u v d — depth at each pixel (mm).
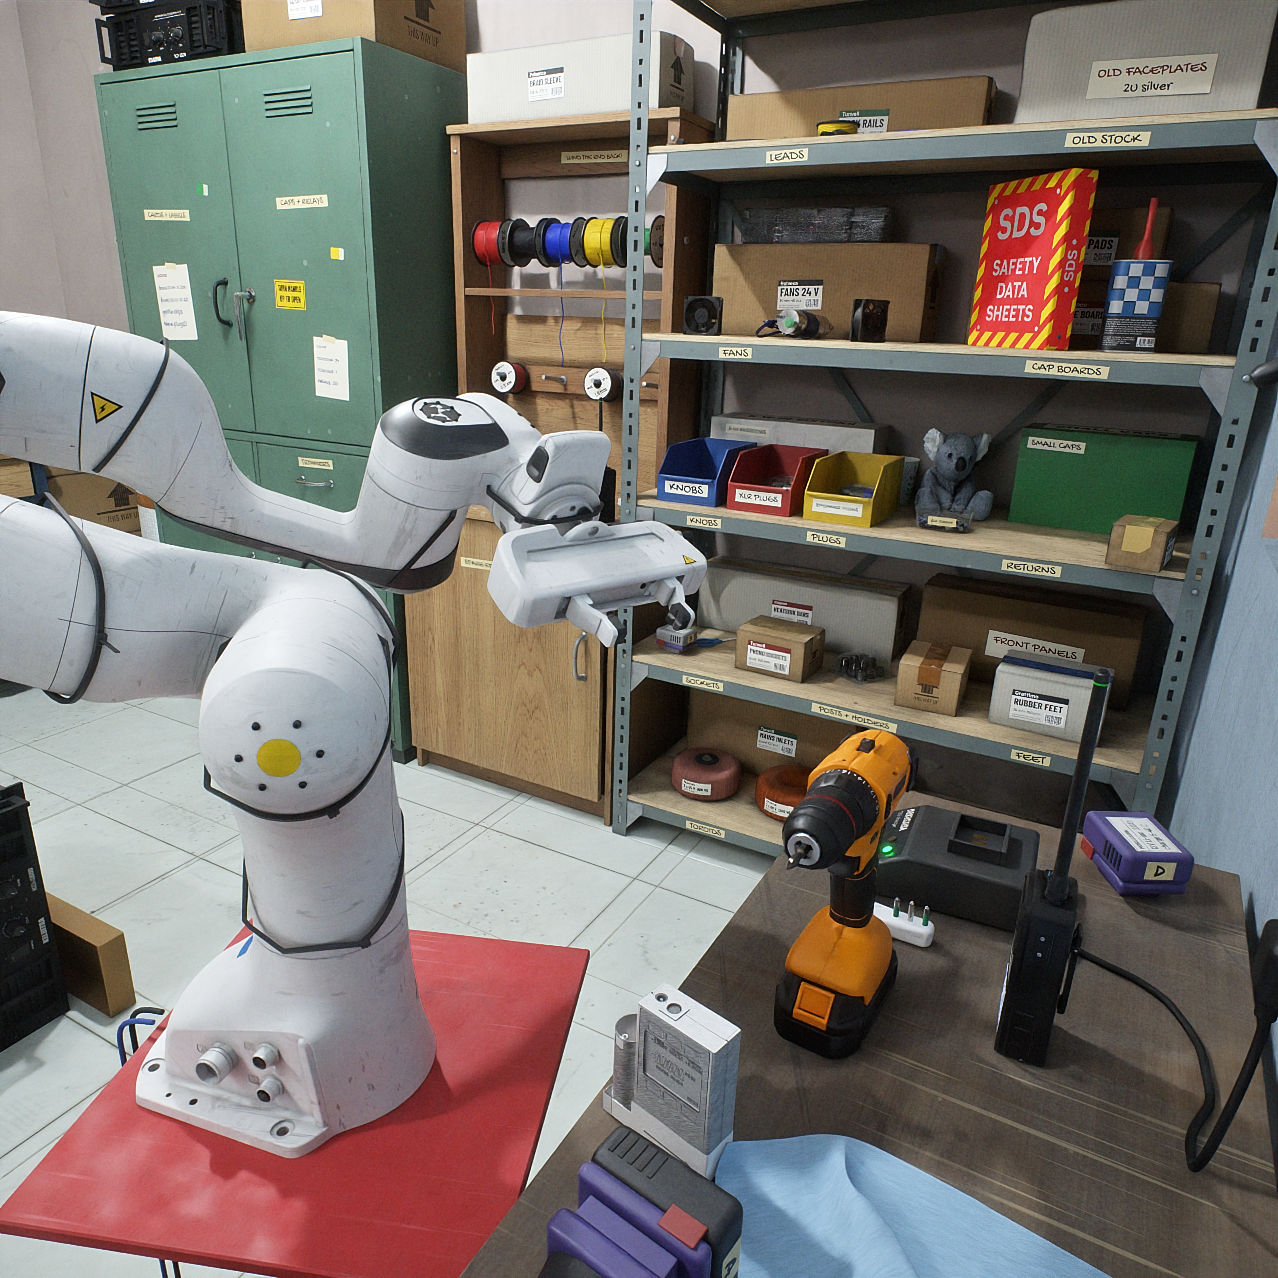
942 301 2208
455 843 2455
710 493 2143
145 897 2190
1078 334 1949
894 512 2161
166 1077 710
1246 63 1661
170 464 707
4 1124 1577
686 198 2281
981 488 2281
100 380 661
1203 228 1929
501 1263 532
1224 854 1141
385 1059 693
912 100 1995
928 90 1976
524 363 2786
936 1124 634
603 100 2260
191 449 709
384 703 583
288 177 2438
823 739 2475
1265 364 945
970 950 813
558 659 2457
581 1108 1647
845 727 2436
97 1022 1806
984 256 1910
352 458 2603
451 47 2515
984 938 829
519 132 2424
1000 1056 695
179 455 705
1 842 1650
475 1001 812
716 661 2322
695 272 2395
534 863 2377
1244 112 1480
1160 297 1737
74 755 2860
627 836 2515
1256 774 1042
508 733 2617
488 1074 735
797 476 2066
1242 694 1266
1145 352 1767
